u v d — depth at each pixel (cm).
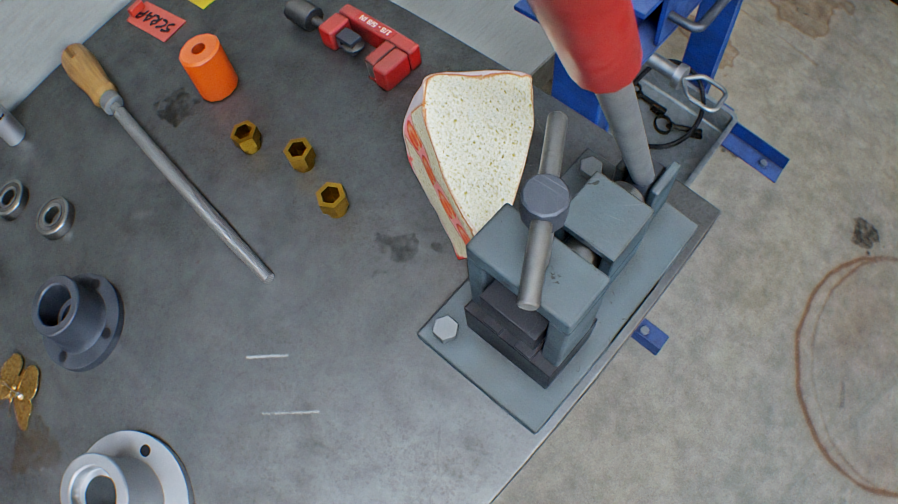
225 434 36.9
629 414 122.0
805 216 135.8
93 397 38.4
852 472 111.3
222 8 52.1
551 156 23.3
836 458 113.0
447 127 32.7
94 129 48.0
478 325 35.3
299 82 47.4
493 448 35.5
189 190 42.7
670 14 62.8
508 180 33.8
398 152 44.0
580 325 28.6
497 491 34.4
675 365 125.1
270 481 35.6
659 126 131.8
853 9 162.4
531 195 22.3
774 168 141.0
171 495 34.7
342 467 35.6
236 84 47.6
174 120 47.2
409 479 35.1
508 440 35.6
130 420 37.6
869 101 147.9
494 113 33.2
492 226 28.6
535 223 22.3
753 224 136.2
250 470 35.9
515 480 118.9
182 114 47.4
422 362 37.9
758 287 130.1
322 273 40.7
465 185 33.3
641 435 120.1
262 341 39.2
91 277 41.3
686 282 132.1
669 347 126.8
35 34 49.5
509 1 117.5
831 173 139.8
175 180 43.2
